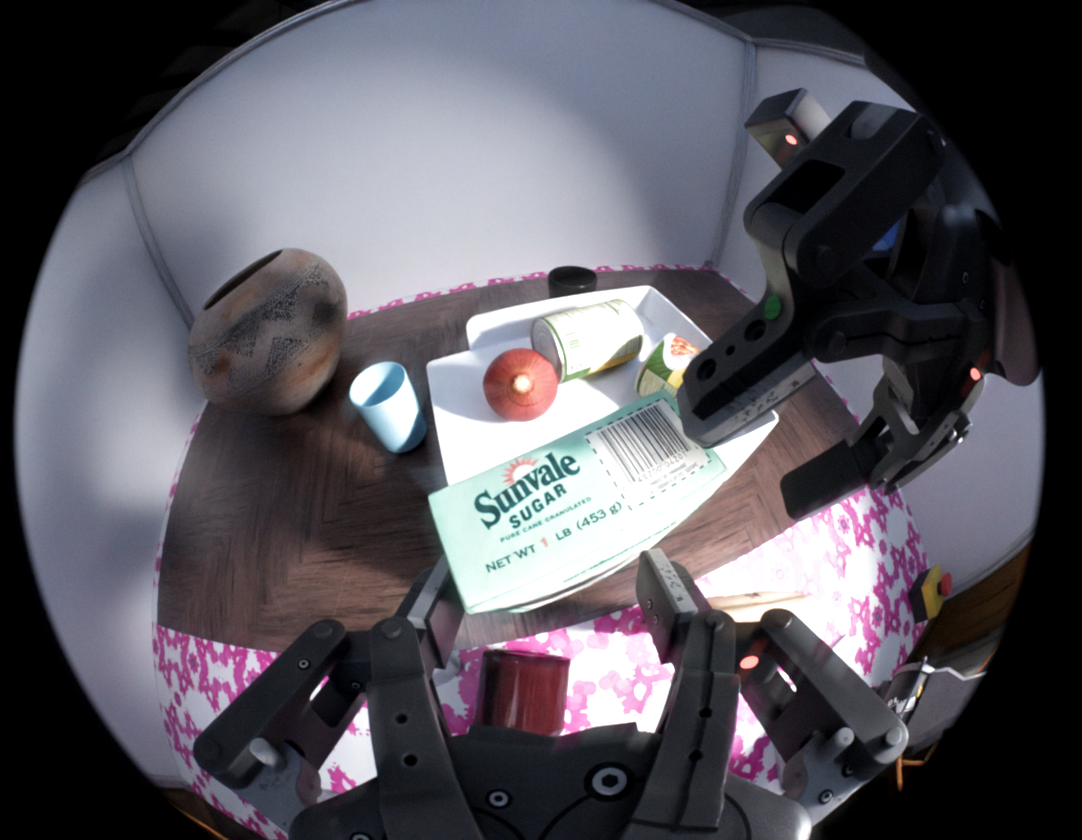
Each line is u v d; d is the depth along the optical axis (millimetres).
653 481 88
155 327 312
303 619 257
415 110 324
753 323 59
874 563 240
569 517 85
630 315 310
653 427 97
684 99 345
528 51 262
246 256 409
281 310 289
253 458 389
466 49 242
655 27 197
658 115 384
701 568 288
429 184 451
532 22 205
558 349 290
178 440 394
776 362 55
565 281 482
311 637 56
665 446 93
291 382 343
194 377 268
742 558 288
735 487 340
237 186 287
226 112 144
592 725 204
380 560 306
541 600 108
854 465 78
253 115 190
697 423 74
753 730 166
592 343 300
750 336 60
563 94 346
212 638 213
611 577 292
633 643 251
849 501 305
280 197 356
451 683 233
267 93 168
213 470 375
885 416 65
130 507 223
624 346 315
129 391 247
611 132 420
